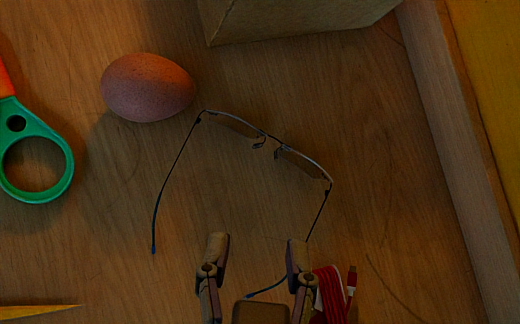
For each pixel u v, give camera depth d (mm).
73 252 365
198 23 427
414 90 496
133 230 382
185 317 385
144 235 384
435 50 458
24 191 351
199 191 404
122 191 383
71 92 382
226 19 366
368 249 450
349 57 475
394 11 502
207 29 413
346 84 469
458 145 460
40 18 382
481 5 417
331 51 469
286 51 452
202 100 417
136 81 342
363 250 448
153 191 392
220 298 397
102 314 365
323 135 452
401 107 487
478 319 480
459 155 462
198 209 402
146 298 378
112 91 345
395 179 472
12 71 369
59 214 366
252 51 440
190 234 396
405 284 458
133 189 386
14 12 376
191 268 393
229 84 428
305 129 447
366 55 482
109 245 374
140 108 350
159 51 411
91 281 366
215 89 423
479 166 441
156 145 398
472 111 441
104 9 400
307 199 437
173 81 357
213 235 269
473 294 482
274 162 431
